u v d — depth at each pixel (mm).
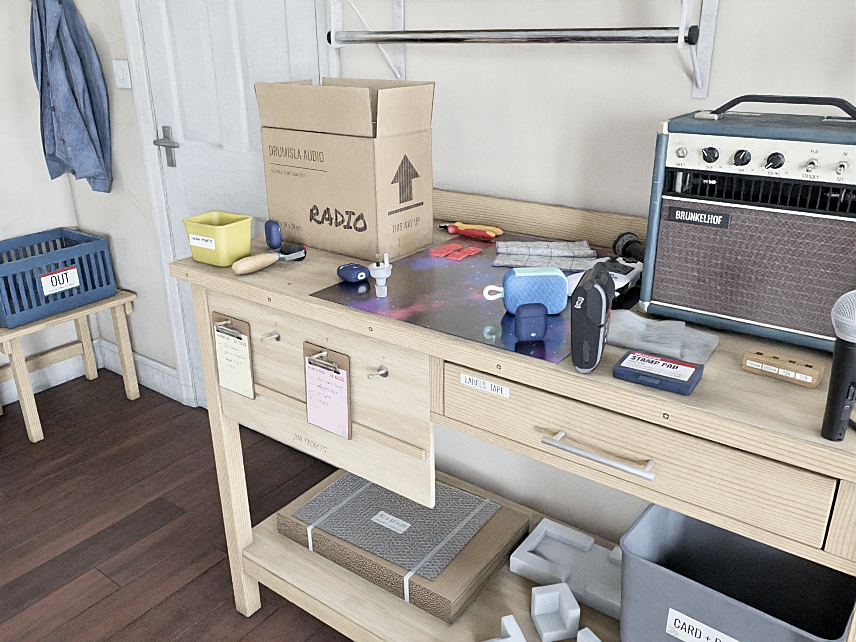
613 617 1473
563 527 1680
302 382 1346
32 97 2635
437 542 1604
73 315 2508
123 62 2343
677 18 1305
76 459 2416
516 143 1580
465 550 1578
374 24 1711
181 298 2580
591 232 1495
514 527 1649
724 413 847
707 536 1292
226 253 1386
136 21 2239
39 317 2451
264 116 1479
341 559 1619
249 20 1962
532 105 1529
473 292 1244
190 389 2715
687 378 894
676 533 1326
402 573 1514
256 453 2435
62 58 2362
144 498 2209
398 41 1446
